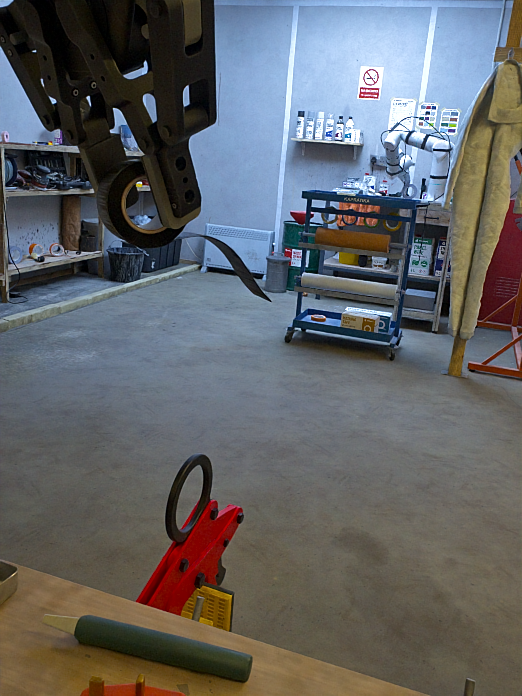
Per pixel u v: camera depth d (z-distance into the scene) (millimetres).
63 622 449
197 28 243
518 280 4938
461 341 3669
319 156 5864
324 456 2570
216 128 6113
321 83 5699
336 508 2190
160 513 2070
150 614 480
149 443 2555
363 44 5506
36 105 322
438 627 1658
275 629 1602
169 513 1265
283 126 5902
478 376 3763
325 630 1613
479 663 1547
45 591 495
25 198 4899
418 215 5045
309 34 5629
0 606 475
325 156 5847
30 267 4595
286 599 1715
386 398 3277
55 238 5332
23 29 306
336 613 1678
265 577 1798
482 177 3318
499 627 1677
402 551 1975
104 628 438
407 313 4698
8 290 4405
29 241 5027
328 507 2192
